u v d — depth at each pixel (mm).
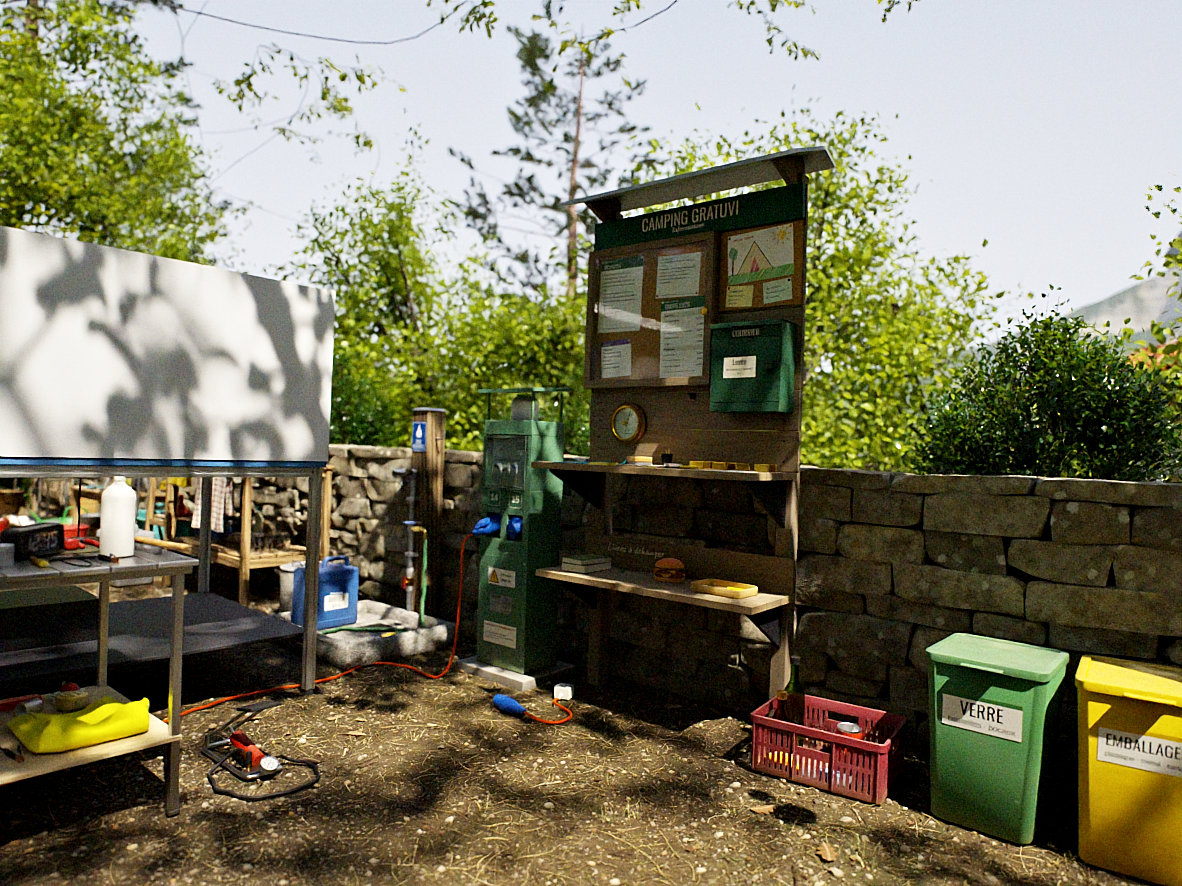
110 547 1812
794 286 2527
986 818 1880
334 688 2855
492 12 5711
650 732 2534
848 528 2577
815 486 2637
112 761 2123
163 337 2350
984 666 1877
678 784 2152
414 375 8028
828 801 2061
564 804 2004
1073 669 2131
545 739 2434
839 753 2303
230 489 4034
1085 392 2663
